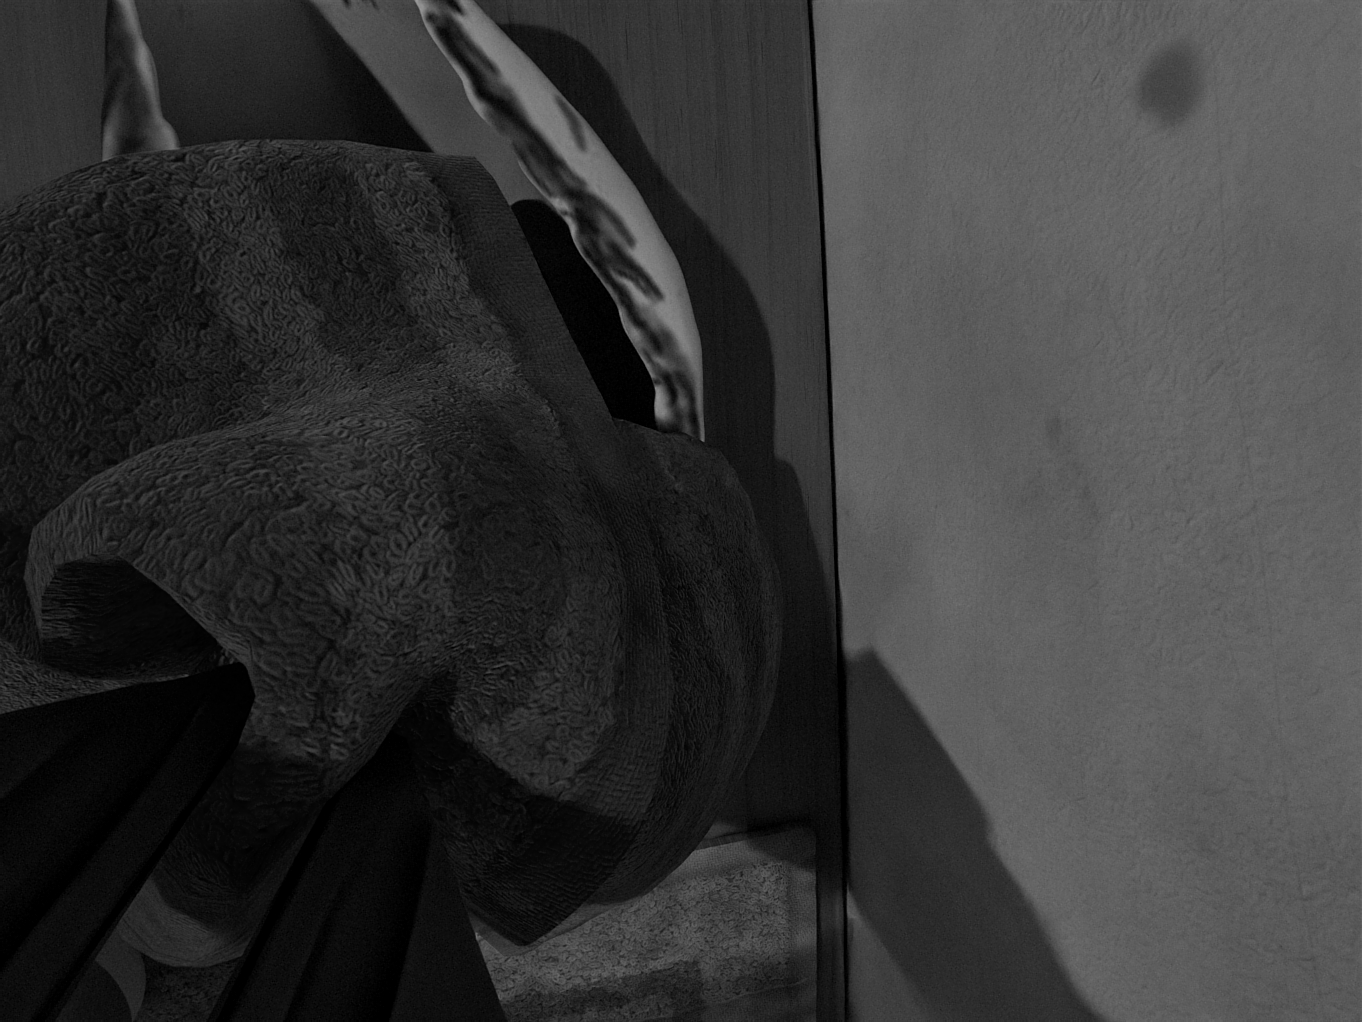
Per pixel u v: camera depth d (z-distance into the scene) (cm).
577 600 7.5
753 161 17.0
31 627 6.9
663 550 11.2
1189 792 8.9
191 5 9.1
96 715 5.3
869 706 18.9
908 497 15.7
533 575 7.1
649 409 15.1
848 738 20.5
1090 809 10.9
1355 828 6.8
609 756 7.9
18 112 12.9
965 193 12.4
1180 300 8.4
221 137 10.5
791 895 20.1
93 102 13.3
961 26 11.8
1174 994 9.3
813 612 19.2
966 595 13.8
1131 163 8.8
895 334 15.4
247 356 8.7
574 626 7.5
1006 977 13.5
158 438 7.9
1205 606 8.5
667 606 10.7
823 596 19.3
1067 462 10.7
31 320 7.2
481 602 6.7
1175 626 9.0
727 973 19.9
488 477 7.5
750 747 14.5
